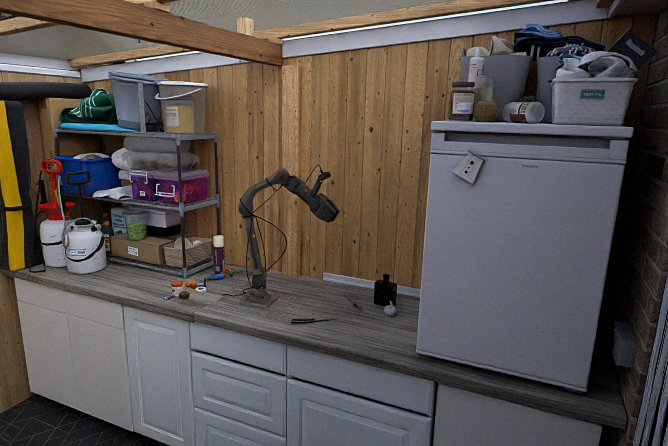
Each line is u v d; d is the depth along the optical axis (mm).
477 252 1562
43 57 2823
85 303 2423
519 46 1761
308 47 2302
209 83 2600
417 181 2227
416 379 1723
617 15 1776
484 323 1602
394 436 1812
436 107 2121
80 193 2542
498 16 1931
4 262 2590
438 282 1640
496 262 1543
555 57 1637
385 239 2356
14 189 2519
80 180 2651
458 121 1597
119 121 2554
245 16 2057
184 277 2520
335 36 2234
